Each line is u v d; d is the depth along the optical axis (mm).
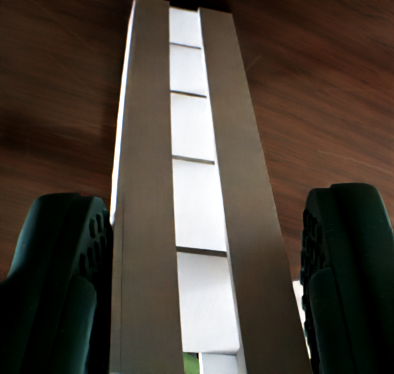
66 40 170
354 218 85
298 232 251
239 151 125
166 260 97
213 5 172
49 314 69
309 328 103
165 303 91
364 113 212
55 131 194
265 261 105
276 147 217
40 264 75
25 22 162
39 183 208
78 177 210
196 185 124
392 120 216
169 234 101
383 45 192
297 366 92
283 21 180
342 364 66
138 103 125
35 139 194
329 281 76
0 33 163
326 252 82
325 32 185
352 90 204
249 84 196
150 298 91
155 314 89
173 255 99
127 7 167
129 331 86
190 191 125
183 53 154
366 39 190
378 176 236
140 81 131
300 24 182
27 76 176
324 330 71
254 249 106
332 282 76
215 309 114
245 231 108
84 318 71
